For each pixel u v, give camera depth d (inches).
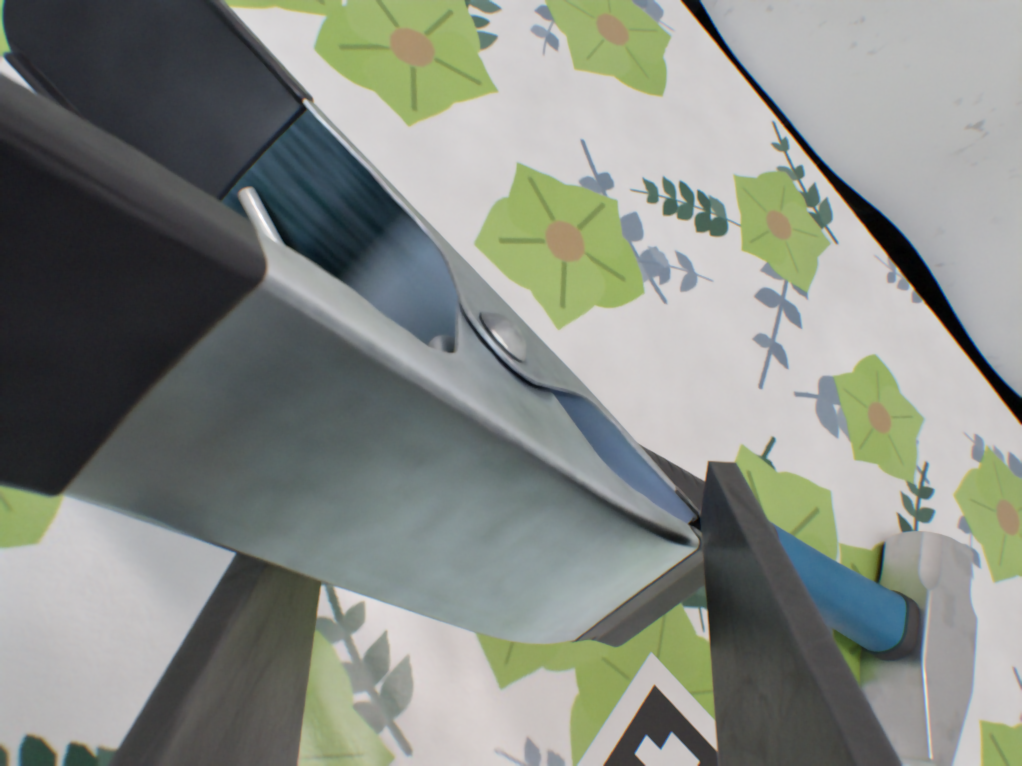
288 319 2.39
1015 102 16.09
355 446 2.86
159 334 2.22
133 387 2.32
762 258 17.06
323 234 4.87
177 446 2.57
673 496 5.31
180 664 2.91
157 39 4.56
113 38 4.59
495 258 13.82
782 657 3.25
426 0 15.09
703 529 4.67
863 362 17.48
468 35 15.28
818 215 18.49
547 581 4.00
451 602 3.81
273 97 4.58
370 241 4.89
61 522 9.56
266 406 2.59
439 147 14.06
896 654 13.72
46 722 8.84
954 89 16.46
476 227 13.86
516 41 15.83
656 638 12.80
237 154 4.69
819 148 19.15
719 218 16.85
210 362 2.39
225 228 2.18
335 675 10.42
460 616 3.93
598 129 16.06
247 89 4.58
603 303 14.60
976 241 18.68
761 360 16.01
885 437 17.00
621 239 15.34
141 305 2.12
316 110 4.46
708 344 15.48
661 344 14.92
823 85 18.15
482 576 3.75
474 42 15.29
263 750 3.55
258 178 4.74
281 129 4.63
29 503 9.47
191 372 2.39
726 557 4.15
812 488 15.50
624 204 15.69
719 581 4.27
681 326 15.31
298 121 4.62
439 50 14.82
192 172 4.74
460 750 10.83
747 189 17.60
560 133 15.53
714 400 15.07
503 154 14.69
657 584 4.97
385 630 10.90
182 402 2.46
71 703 9.01
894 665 13.85
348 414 2.74
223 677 3.02
